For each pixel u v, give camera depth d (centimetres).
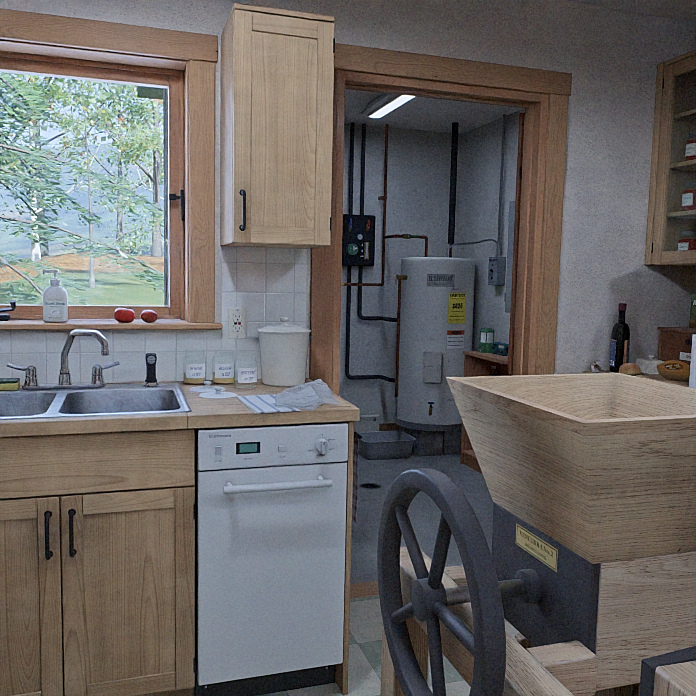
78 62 239.5
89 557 188.0
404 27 262.0
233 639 200.8
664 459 79.6
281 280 257.1
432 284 489.7
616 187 297.9
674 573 86.5
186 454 192.4
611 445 76.4
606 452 76.6
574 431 76.4
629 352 308.8
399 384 517.8
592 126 291.2
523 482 92.9
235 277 251.8
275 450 198.5
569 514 83.9
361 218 514.6
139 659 195.0
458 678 225.3
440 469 470.8
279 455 199.0
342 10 254.2
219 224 248.7
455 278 490.0
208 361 251.9
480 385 106.1
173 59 238.3
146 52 233.6
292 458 200.3
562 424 78.3
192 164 242.1
